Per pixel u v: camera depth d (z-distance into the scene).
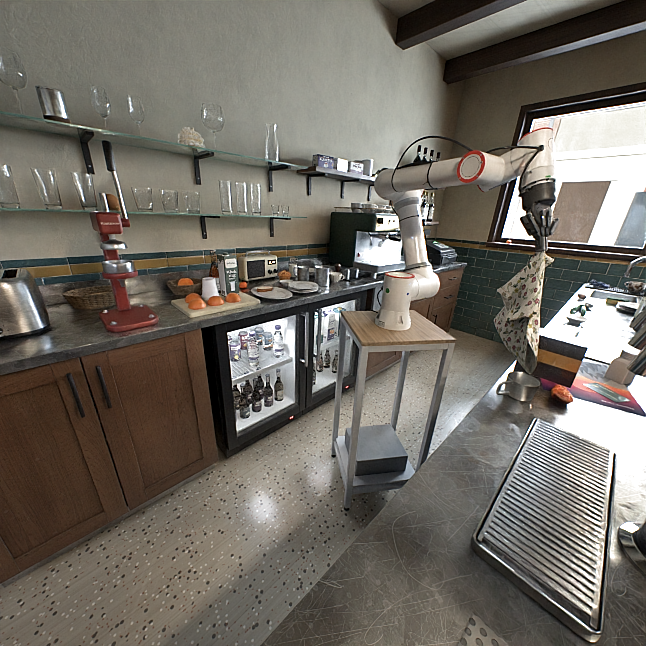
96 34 1.105
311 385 1.835
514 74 2.648
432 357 2.873
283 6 1.536
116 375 1.020
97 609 0.987
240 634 0.944
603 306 1.592
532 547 0.375
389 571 0.363
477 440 0.585
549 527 0.420
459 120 3.055
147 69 1.237
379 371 2.535
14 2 0.958
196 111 1.407
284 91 1.679
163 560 1.132
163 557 1.141
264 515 1.315
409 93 2.424
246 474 1.515
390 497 1.425
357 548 0.387
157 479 1.260
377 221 1.916
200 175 1.506
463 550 0.390
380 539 0.399
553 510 0.425
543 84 2.523
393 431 1.511
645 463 0.546
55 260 1.218
